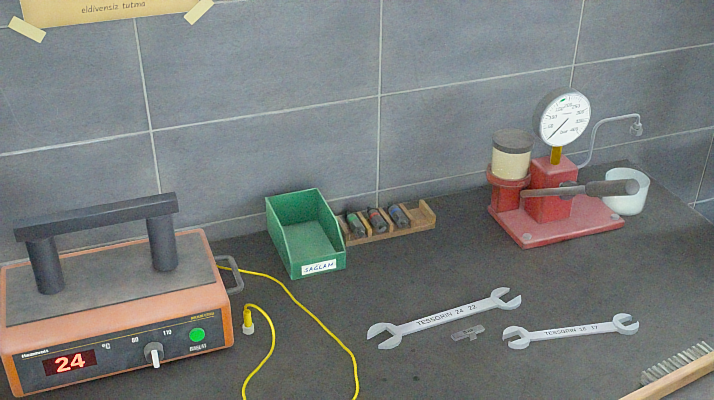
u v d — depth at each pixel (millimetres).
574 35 1565
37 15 1198
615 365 1221
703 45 1698
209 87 1355
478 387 1182
